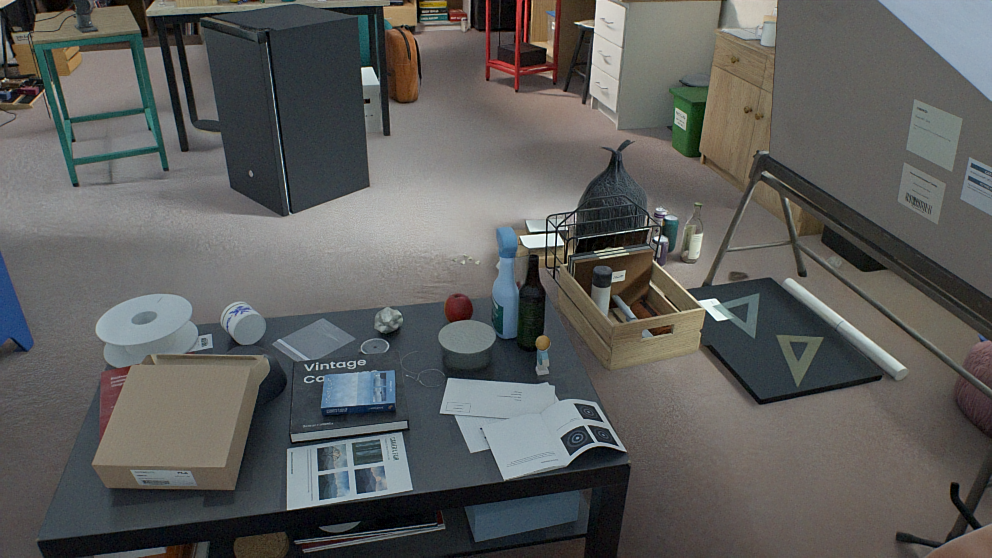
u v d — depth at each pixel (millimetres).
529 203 3332
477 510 1392
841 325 2422
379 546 1403
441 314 1697
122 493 1200
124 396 1248
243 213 3196
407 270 2777
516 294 1566
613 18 4077
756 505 1783
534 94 4875
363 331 1631
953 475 1871
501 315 1580
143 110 4079
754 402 2127
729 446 1965
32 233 3000
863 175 1928
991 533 929
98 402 1400
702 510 1768
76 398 2087
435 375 1498
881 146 1830
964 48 720
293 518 1190
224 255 2858
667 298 2602
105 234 3000
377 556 1383
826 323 2501
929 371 2267
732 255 2925
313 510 1190
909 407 2112
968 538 939
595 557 1405
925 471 1884
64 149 3327
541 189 3475
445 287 2672
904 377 2238
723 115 3502
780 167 2286
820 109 2036
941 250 1716
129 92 4829
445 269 2788
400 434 1341
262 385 1398
